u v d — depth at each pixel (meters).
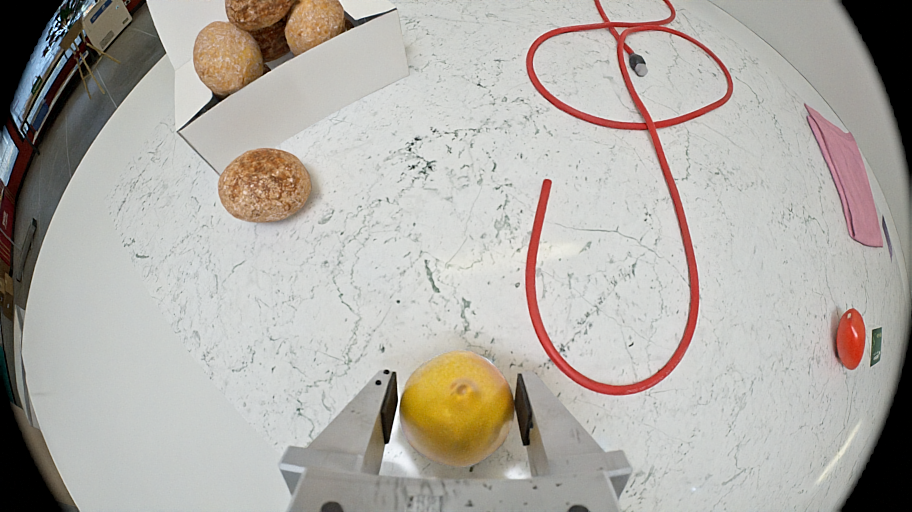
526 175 0.267
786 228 0.241
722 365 0.208
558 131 0.281
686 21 0.350
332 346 0.229
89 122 1.558
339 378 0.221
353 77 0.277
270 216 0.233
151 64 1.638
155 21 0.203
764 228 0.242
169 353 0.231
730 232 0.243
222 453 0.204
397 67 0.295
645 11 0.352
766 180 0.259
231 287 0.247
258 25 0.207
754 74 0.317
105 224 0.283
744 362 0.206
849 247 0.227
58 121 1.829
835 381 0.180
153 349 0.232
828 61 0.246
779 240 0.237
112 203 0.290
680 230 0.246
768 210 0.248
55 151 1.583
